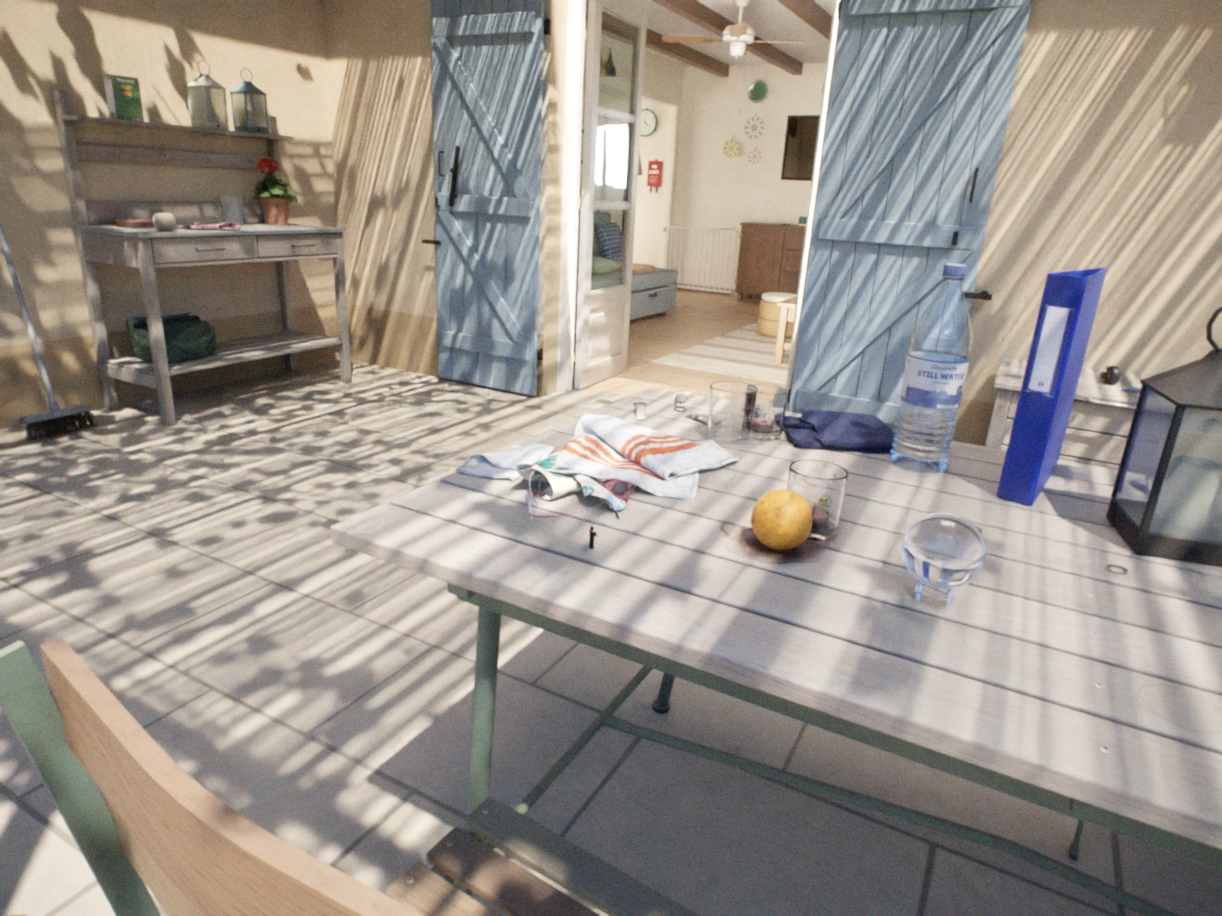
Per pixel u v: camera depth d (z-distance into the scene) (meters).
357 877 1.324
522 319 4.243
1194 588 0.876
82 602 2.107
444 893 0.784
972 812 1.538
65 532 2.501
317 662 1.902
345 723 1.695
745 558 0.891
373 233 4.670
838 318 3.427
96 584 2.200
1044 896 1.357
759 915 1.294
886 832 1.478
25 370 3.452
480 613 0.931
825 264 3.393
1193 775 0.581
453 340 4.488
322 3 4.400
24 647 0.456
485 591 0.821
